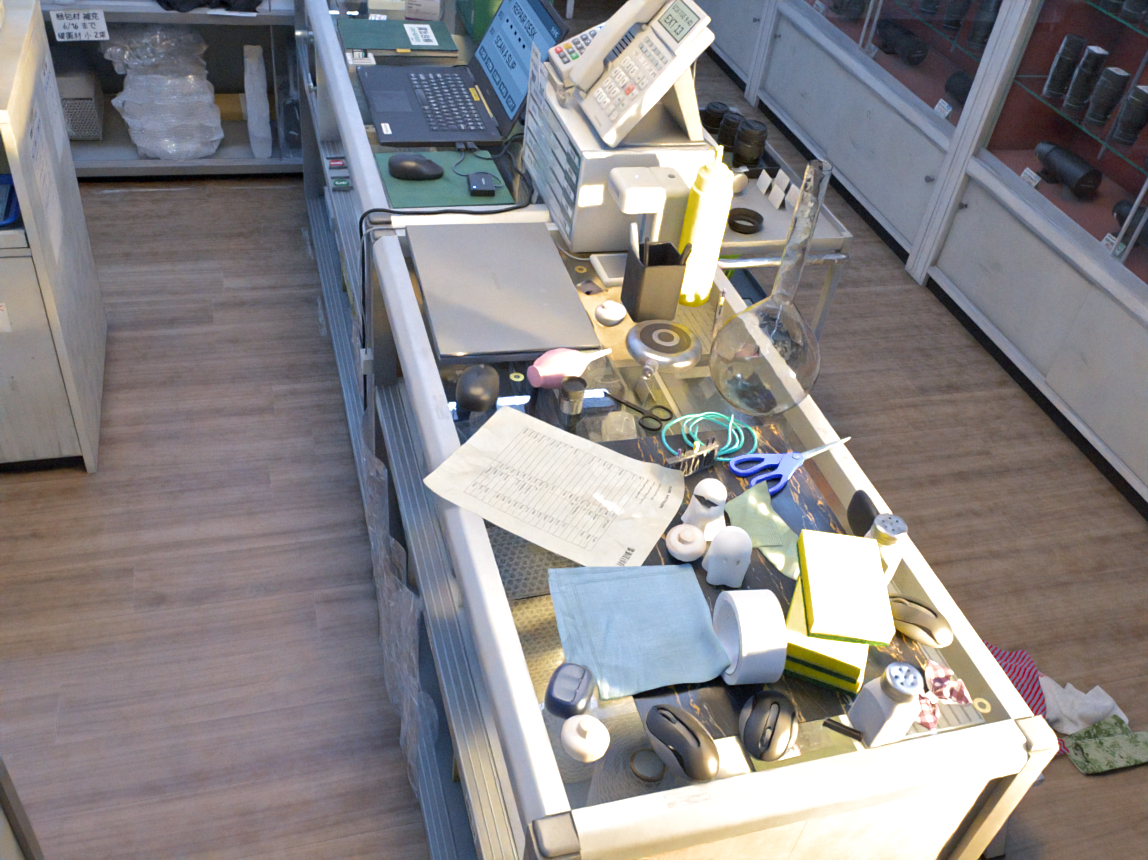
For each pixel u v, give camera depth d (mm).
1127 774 2249
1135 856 2100
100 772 1967
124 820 1902
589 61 1748
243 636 2241
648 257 1684
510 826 1342
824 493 2826
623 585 1237
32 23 2308
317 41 2456
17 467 2521
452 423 1430
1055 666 2457
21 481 2502
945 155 3561
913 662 1207
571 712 1073
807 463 2914
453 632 1567
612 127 1686
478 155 2052
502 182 1973
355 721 2117
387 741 2091
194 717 2079
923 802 1171
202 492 2547
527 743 1064
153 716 2070
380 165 1971
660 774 1136
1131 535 2849
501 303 1627
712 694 1138
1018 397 3288
